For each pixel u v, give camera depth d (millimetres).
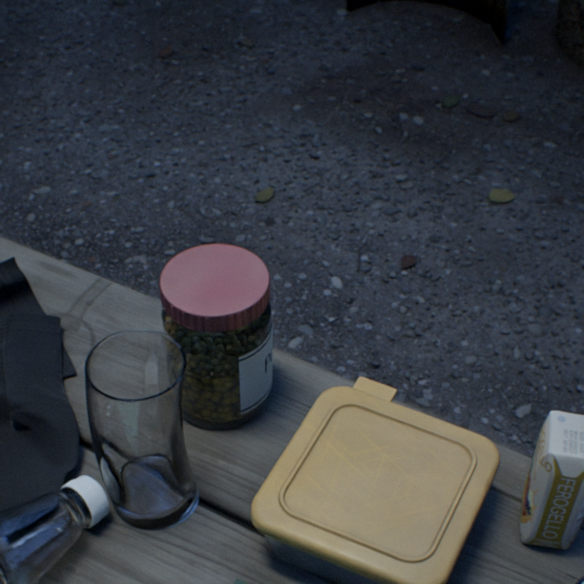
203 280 707
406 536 653
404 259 2011
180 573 702
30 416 759
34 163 2257
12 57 2576
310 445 699
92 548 716
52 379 800
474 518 664
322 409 721
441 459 692
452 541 650
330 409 721
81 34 2636
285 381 811
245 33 2616
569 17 2472
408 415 716
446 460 691
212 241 2059
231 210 2127
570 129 2317
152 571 703
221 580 698
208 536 721
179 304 693
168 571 703
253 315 699
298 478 684
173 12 2704
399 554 645
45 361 811
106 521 730
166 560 709
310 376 814
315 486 679
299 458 694
